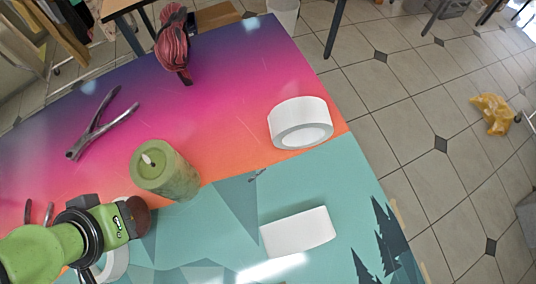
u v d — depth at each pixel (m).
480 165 1.248
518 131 1.357
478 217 1.122
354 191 0.402
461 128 1.351
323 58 1.535
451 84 1.494
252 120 0.453
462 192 1.183
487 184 1.198
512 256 1.007
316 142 0.413
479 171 1.233
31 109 1.412
